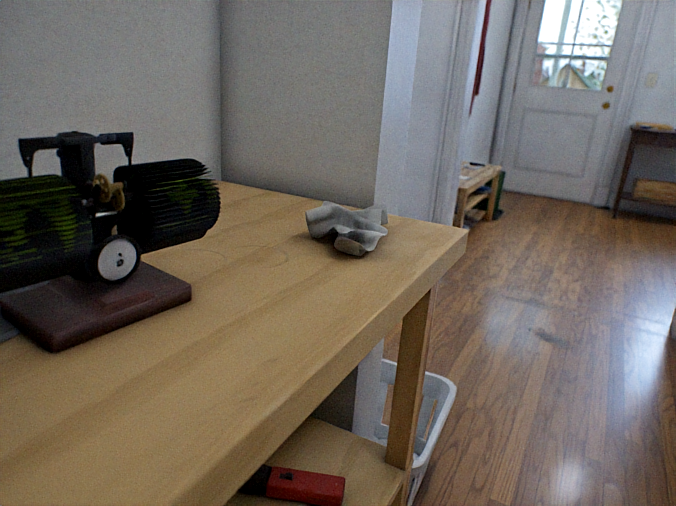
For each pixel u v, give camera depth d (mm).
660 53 4532
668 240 4093
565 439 1708
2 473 261
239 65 868
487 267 3219
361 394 974
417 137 2805
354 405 952
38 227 336
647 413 1877
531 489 1487
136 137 763
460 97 2624
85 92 675
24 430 291
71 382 336
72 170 391
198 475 268
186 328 413
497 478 1519
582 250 3688
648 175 4825
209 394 334
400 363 809
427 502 1416
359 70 772
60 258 354
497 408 1843
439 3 2566
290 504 781
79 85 665
